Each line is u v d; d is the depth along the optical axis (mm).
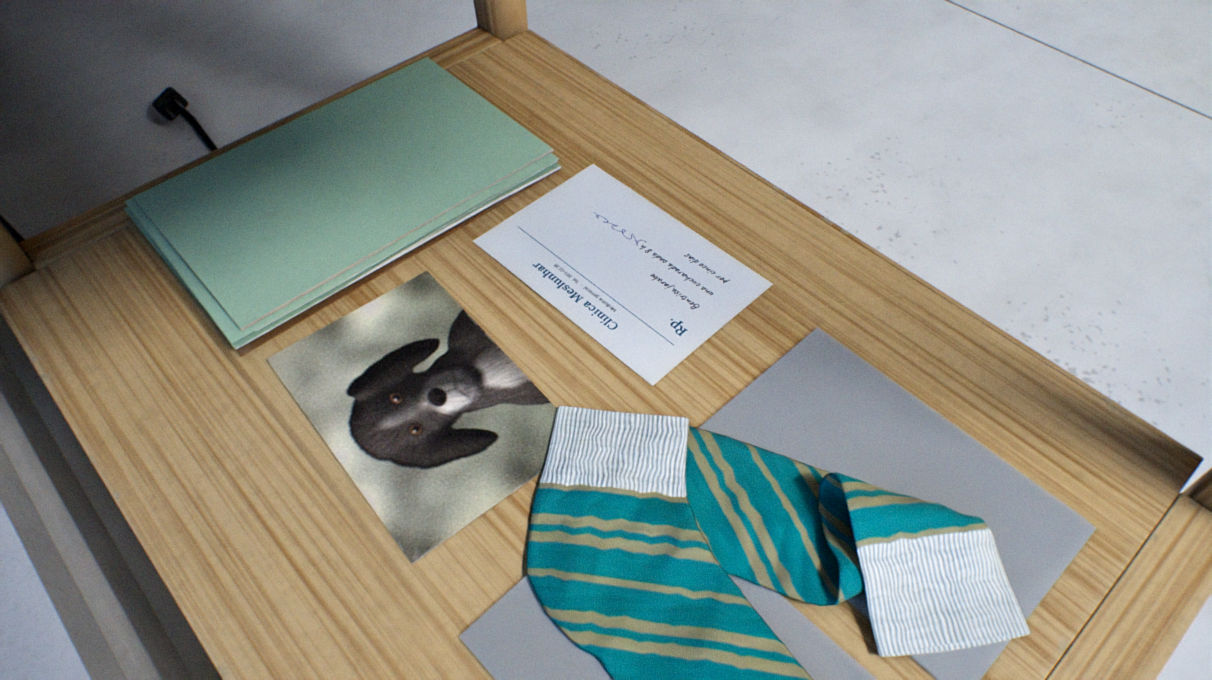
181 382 420
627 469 380
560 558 355
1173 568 355
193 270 450
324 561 360
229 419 406
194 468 389
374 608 347
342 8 936
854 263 468
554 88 574
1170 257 688
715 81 845
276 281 445
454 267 468
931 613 339
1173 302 657
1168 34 894
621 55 875
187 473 387
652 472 379
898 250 694
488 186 492
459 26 912
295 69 863
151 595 513
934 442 395
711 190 507
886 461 389
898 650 330
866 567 341
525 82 578
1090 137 786
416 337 436
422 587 352
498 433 399
